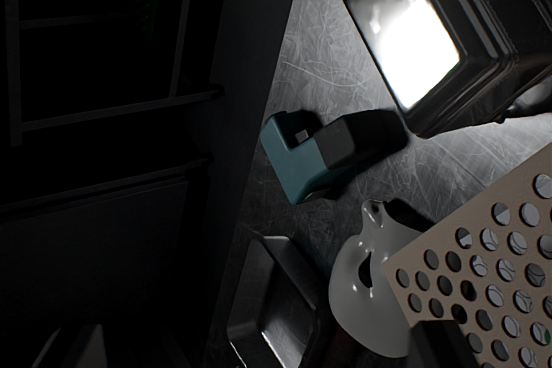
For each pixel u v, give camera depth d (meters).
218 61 2.681
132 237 2.837
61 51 3.088
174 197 2.806
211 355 1.142
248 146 2.629
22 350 2.957
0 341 2.843
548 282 0.389
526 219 0.476
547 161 0.372
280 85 0.803
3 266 2.568
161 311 3.307
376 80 0.665
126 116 2.927
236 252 0.987
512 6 0.456
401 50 0.484
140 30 2.613
